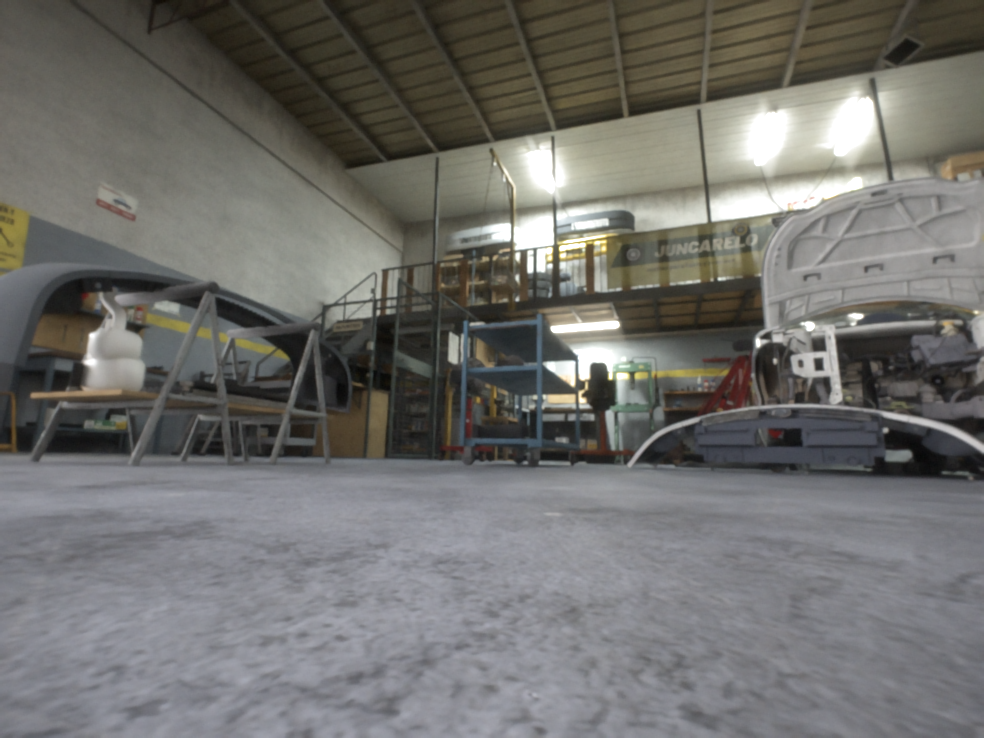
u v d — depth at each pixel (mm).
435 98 7192
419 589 216
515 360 3178
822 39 5735
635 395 8445
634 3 5451
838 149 7318
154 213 5624
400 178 9160
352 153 8735
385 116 7674
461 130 7901
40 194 4602
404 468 2048
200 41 6297
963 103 6363
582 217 8961
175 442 5735
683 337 8322
